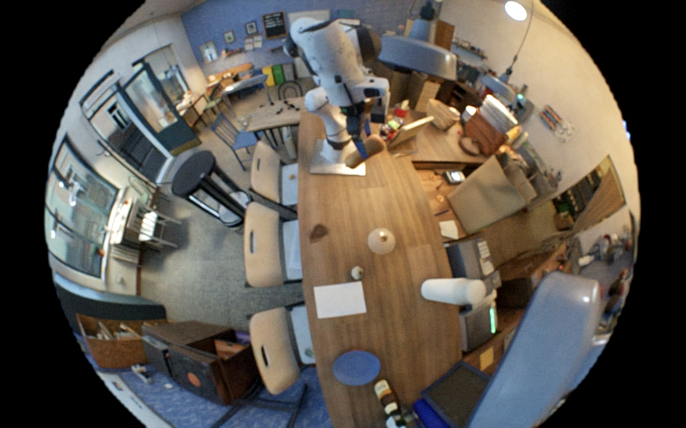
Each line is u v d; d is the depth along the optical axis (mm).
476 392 185
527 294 562
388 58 298
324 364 416
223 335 910
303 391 577
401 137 745
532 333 53
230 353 741
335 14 1840
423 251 607
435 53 236
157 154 2395
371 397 341
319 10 1678
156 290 1173
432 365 394
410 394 334
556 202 1863
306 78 3547
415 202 703
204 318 1160
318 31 138
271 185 852
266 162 863
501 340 430
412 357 421
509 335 420
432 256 598
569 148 658
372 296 535
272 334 505
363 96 250
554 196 1134
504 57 987
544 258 684
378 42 203
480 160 870
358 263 588
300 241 619
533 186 1535
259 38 2087
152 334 418
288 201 968
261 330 469
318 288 545
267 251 680
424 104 2023
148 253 1380
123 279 817
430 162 844
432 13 153
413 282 555
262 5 1182
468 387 230
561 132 703
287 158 2081
